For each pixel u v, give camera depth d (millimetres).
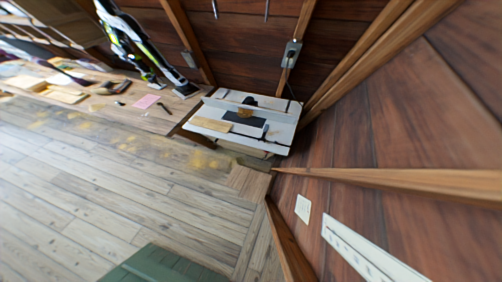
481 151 150
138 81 884
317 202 415
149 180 1287
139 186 1254
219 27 506
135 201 1181
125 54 581
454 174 117
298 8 381
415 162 207
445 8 255
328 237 311
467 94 182
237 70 714
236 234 1026
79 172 1347
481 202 114
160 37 642
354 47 416
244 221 1075
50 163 1413
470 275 125
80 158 1442
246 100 600
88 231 1053
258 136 599
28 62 1078
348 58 427
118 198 1194
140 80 890
